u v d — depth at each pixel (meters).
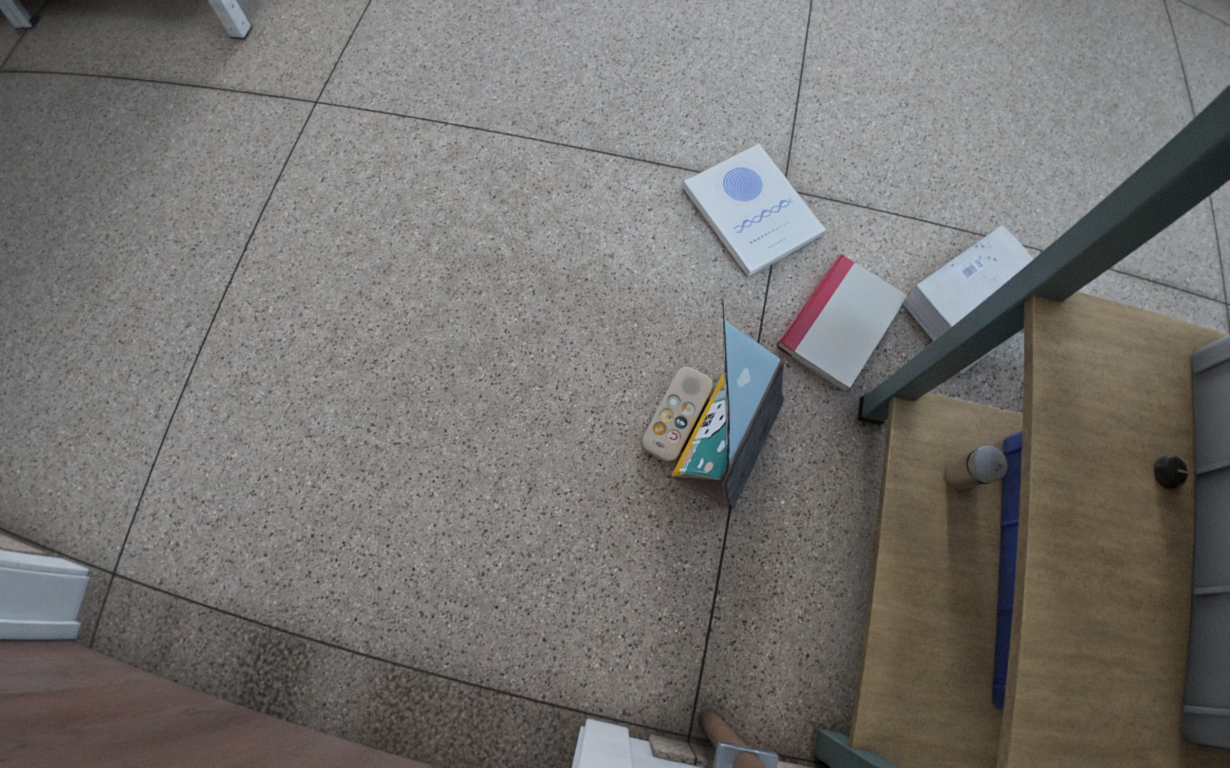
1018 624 0.545
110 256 1.187
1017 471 0.904
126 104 1.308
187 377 1.113
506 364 1.134
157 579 1.002
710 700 0.972
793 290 1.192
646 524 1.053
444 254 1.199
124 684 0.848
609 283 1.188
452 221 1.222
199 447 1.074
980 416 0.977
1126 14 1.475
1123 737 0.508
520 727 0.953
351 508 1.050
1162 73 1.414
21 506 1.029
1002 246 1.153
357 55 1.350
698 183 1.238
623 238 1.218
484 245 1.207
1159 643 0.534
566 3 1.406
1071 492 0.577
